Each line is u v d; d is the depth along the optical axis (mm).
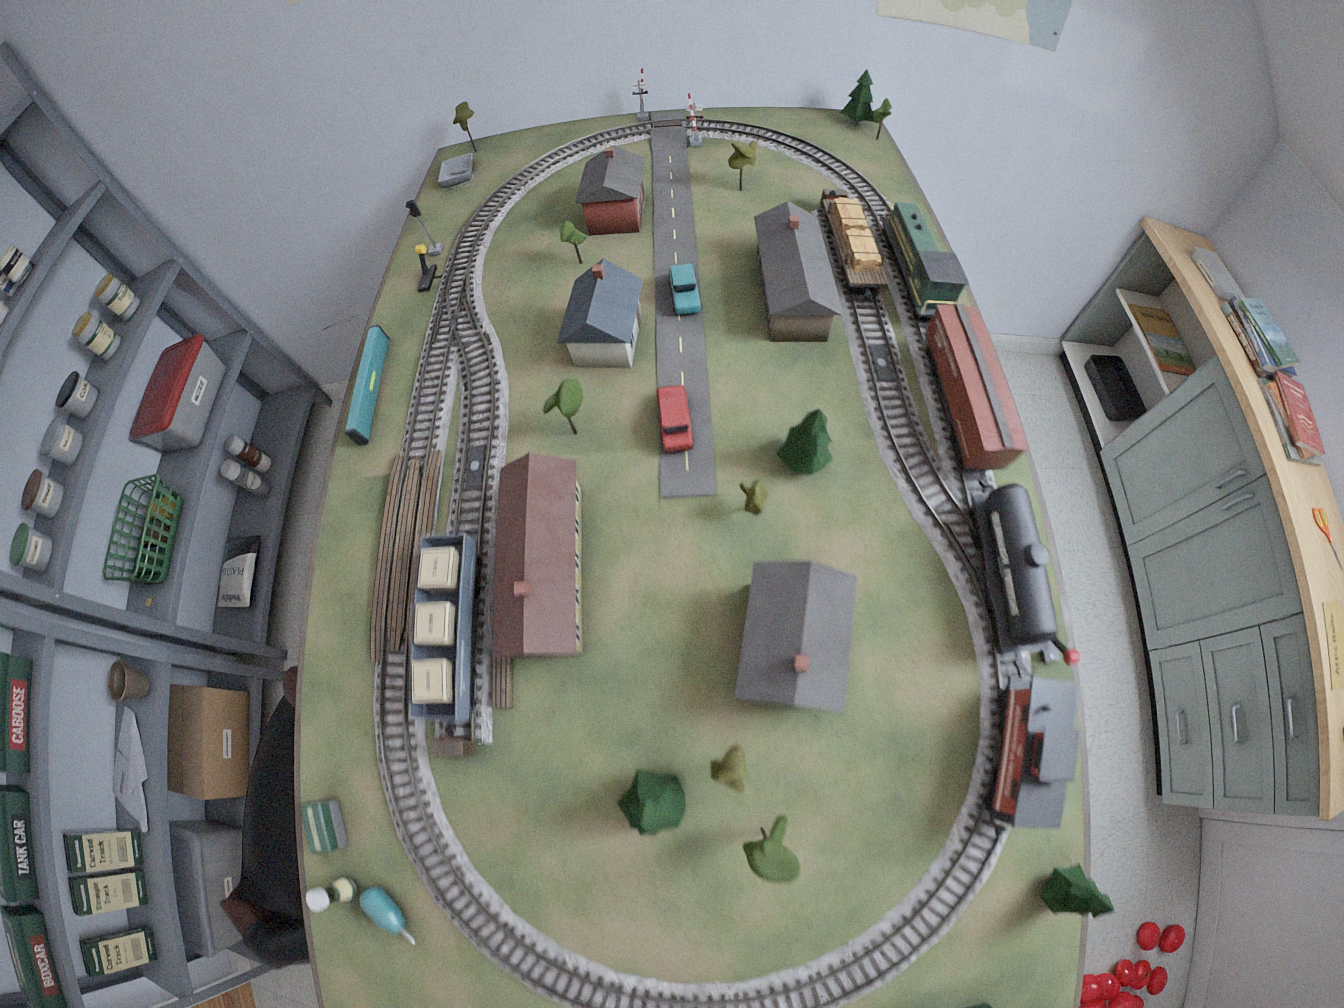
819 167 804
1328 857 572
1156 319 1238
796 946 458
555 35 719
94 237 751
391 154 918
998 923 444
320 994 436
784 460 600
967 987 421
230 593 1368
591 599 587
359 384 659
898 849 484
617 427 654
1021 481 605
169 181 747
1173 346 1203
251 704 1308
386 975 451
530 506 531
